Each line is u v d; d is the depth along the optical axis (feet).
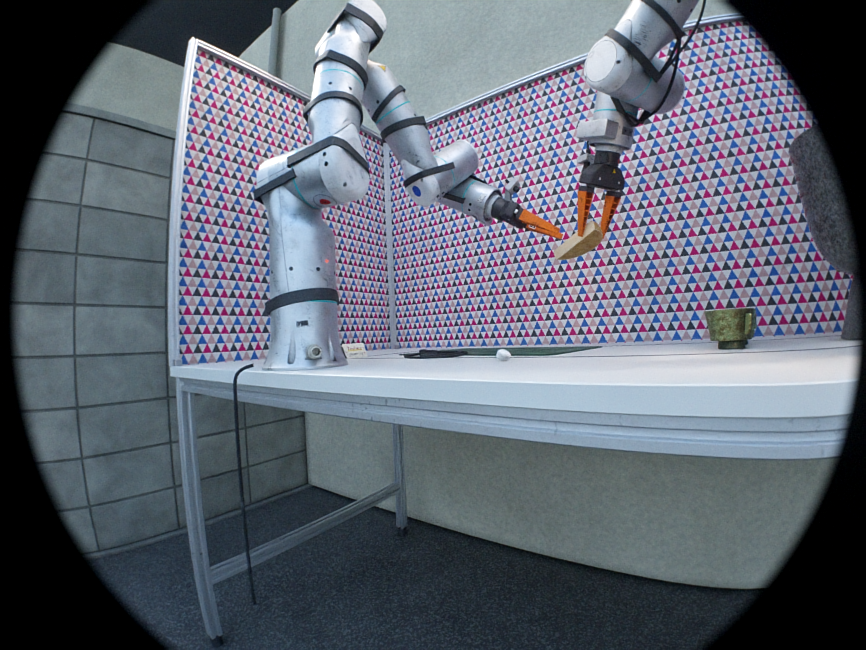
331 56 2.259
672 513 3.485
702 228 3.171
